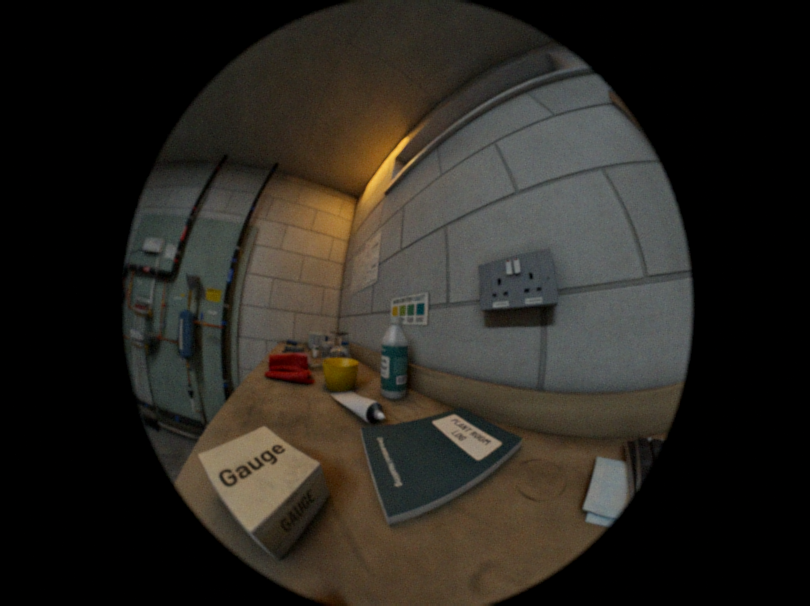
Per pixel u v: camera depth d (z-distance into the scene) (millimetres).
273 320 884
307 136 630
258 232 793
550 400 156
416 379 409
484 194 314
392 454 145
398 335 379
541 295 185
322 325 1145
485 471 105
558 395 147
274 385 279
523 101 154
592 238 127
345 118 578
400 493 87
